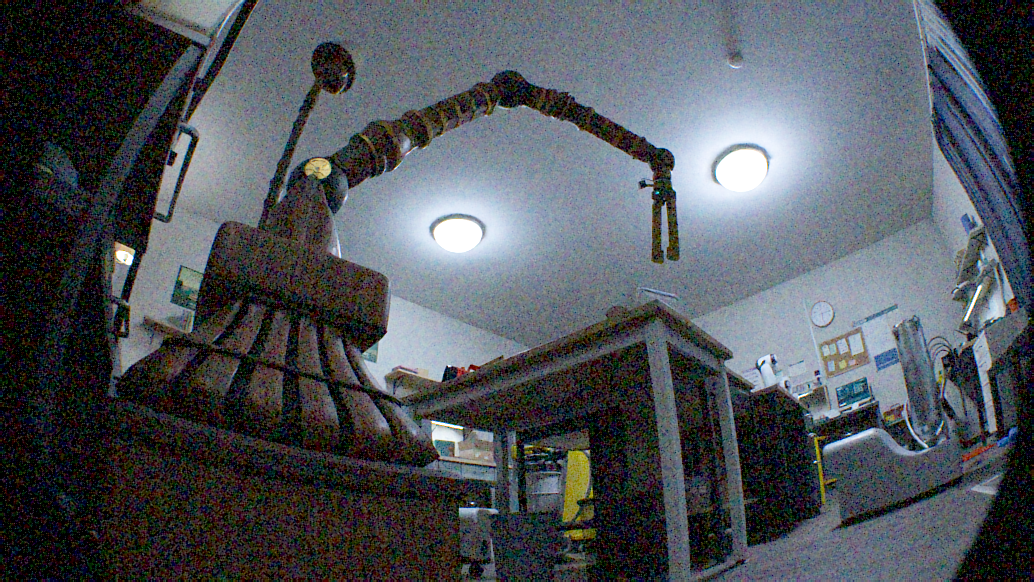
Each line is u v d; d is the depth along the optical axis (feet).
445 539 2.022
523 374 4.830
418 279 14.986
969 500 2.064
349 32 7.024
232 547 1.345
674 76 8.318
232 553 1.333
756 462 6.372
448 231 12.251
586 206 12.111
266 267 2.245
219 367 1.700
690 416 6.614
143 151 1.617
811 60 7.419
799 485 7.762
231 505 1.422
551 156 10.443
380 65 7.832
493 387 5.077
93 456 1.633
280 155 9.571
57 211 0.741
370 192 11.137
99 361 1.871
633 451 6.391
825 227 12.879
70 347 1.702
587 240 13.489
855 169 10.313
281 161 3.605
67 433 1.613
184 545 1.199
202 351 1.751
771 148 9.983
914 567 1.379
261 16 6.213
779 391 6.866
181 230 10.375
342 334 2.514
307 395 1.939
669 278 15.586
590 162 10.646
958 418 8.545
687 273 15.326
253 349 2.029
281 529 1.527
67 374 1.737
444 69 8.106
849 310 13.842
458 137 9.770
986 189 5.626
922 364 4.232
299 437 1.818
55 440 1.509
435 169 10.621
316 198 2.858
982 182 5.724
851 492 4.501
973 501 1.942
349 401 2.094
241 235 2.188
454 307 16.803
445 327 17.127
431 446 2.310
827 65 7.437
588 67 8.206
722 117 9.234
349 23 6.844
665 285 16.008
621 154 10.409
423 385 15.245
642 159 4.808
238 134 8.718
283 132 8.961
